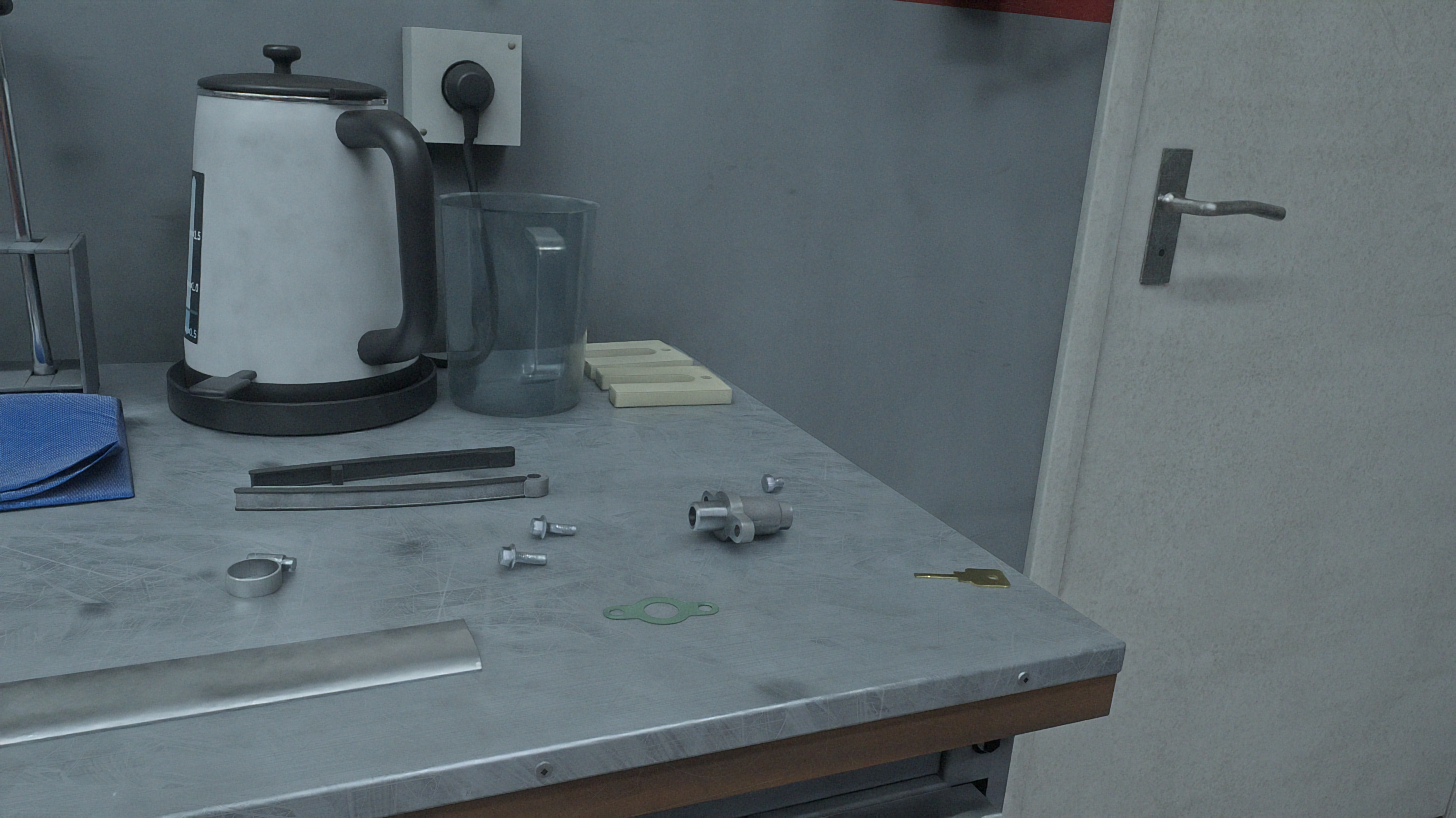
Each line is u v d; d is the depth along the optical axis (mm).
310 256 699
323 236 701
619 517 617
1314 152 1292
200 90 694
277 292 698
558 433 752
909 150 1073
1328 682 1614
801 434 786
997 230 1142
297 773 380
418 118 842
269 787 372
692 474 692
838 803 515
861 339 1115
